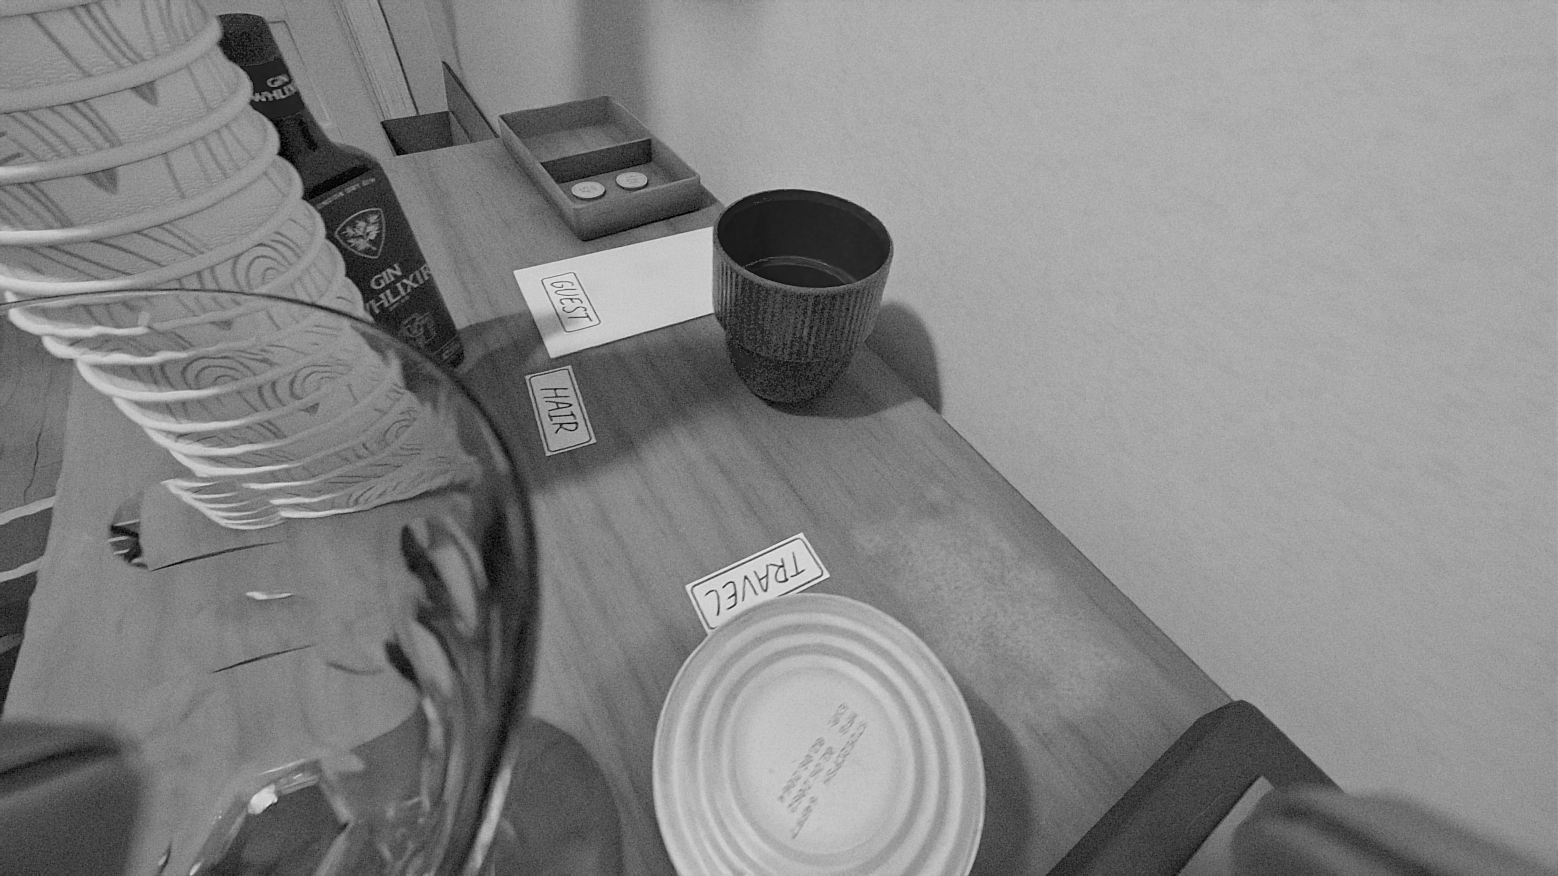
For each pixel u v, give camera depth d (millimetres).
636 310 393
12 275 159
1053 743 243
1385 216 187
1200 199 228
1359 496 219
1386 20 172
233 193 170
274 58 221
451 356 337
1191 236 235
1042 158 275
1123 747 244
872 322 303
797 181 441
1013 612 278
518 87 1017
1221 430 252
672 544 287
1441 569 207
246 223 178
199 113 160
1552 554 183
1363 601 230
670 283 414
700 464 319
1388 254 190
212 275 176
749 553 287
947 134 314
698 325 391
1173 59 219
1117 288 267
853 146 378
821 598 170
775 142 447
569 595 267
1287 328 219
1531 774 206
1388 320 195
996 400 353
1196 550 281
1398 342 195
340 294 223
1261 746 216
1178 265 243
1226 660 288
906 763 146
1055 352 307
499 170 497
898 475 325
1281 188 206
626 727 234
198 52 156
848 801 140
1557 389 170
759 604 166
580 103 532
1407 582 216
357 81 1608
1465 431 189
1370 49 177
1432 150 174
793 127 422
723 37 454
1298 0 186
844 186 399
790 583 278
